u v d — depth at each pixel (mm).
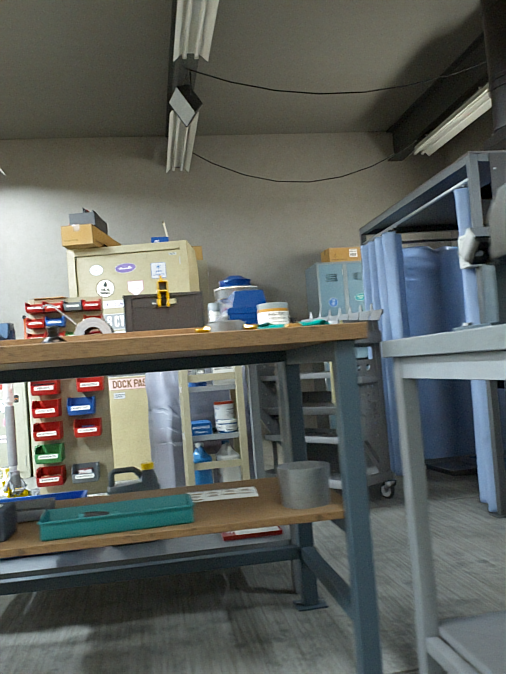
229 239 7088
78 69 5362
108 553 2291
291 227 7198
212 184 7084
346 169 7319
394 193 7393
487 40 3908
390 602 2137
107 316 5090
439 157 7492
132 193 6950
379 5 4718
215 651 1866
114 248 5080
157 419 4109
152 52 5176
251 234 7127
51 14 4504
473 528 2947
